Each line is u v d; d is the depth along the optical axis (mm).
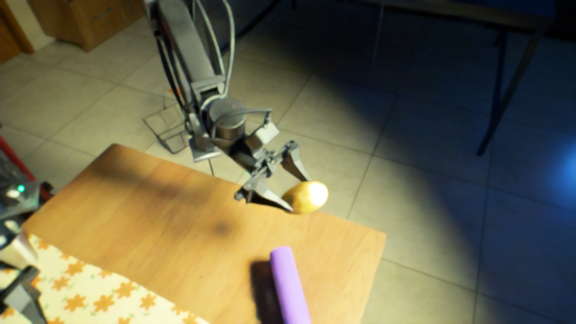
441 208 1800
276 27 3070
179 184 952
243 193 653
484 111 2291
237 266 793
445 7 1575
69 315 727
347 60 2711
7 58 2763
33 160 2068
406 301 1492
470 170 1963
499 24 2963
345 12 3234
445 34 2944
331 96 2420
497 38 2757
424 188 1886
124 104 2400
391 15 3181
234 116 632
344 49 2816
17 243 735
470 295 1505
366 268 785
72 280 777
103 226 868
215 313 726
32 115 2339
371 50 2799
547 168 1964
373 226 1736
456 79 2526
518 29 2933
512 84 1692
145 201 916
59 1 2558
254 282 768
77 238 847
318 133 2180
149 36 3003
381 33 2972
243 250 819
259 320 715
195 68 708
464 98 2383
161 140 2042
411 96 2406
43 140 2179
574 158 2009
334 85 2503
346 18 3157
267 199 678
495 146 2082
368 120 2252
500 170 1960
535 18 1467
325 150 2083
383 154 2054
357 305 732
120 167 996
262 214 884
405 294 1512
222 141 658
